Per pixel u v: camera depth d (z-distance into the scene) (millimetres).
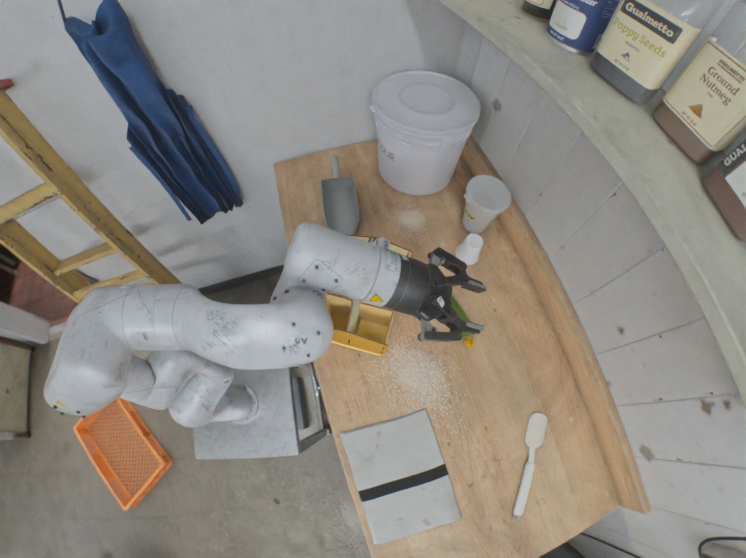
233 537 1152
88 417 1322
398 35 733
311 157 1008
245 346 289
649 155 243
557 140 589
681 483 382
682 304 381
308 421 1240
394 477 602
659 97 302
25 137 486
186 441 1360
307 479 1305
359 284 360
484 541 527
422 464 613
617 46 258
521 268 824
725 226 206
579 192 575
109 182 824
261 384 857
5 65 396
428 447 630
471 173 974
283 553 1130
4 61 389
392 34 727
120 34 429
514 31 351
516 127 712
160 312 304
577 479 572
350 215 891
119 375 273
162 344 311
